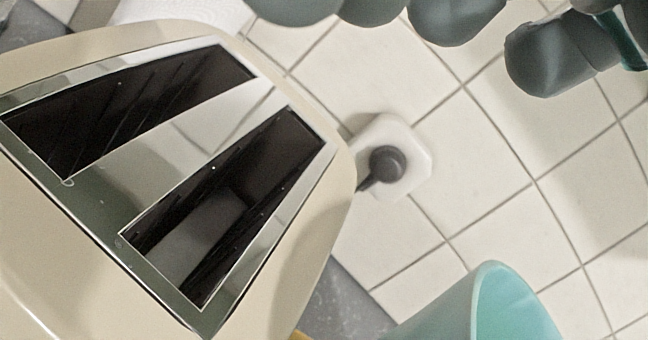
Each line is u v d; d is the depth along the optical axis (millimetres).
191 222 254
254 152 271
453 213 457
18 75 131
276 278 159
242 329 138
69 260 113
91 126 192
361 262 550
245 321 140
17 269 103
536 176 383
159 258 228
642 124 279
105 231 123
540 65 57
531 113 345
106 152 244
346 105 431
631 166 313
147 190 140
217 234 263
